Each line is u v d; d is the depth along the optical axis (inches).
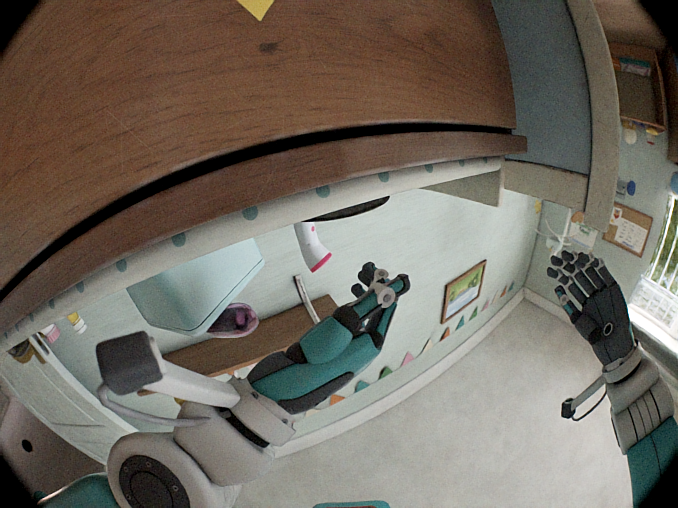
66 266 2.21
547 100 6.71
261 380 3.46
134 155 2.56
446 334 54.35
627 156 22.08
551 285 64.65
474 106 5.19
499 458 30.33
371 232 31.47
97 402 13.91
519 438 32.45
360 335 4.20
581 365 39.48
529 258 70.93
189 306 5.66
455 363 62.01
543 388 41.38
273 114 3.41
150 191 17.10
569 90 5.13
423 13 3.36
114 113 2.02
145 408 24.99
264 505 29.65
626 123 15.78
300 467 40.72
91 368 18.11
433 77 4.30
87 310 16.65
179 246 4.13
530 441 29.95
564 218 53.24
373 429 49.09
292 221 5.18
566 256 5.00
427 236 36.82
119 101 1.98
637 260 26.17
